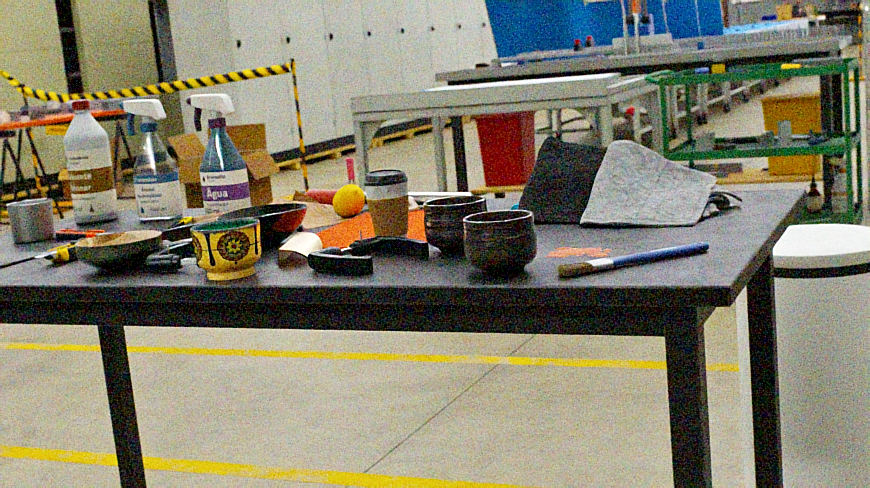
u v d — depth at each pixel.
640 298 1.326
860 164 5.040
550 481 2.750
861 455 2.202
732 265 1.382
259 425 3.374
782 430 2.234
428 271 1.520
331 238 1.836
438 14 13.544
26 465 3.221
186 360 4.190
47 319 1.775
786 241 2.234
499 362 3.781
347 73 11.531
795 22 17.192
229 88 9.819
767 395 1.909
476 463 2.911
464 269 1.511
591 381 3.488
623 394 3.338
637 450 2.894
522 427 3.142
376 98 5.200
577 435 3.041
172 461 3.138
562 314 1.428
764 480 1.940
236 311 1.628
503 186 6.553
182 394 3.765
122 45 10.876
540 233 1.722
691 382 1.373
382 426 3.261
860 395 2.182
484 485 2.763
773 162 5.941
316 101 10.974
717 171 6.248
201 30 9.818
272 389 3.724
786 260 2.161
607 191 1.777
